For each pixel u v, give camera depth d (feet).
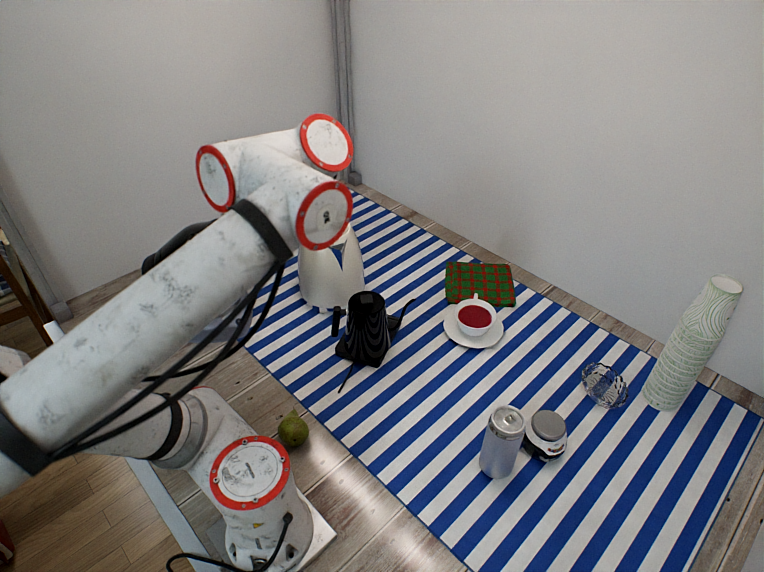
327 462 3.230
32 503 5.346
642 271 3.882
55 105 3.638
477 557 2.787
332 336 3.783
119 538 5.079
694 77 3.041
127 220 4.441
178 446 2.395
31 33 3.341
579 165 3.865
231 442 2.507
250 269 1.624
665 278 3.770
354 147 5.819
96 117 3.870
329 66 5.196
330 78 5.278
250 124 4.863
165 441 2.309
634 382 3.734
